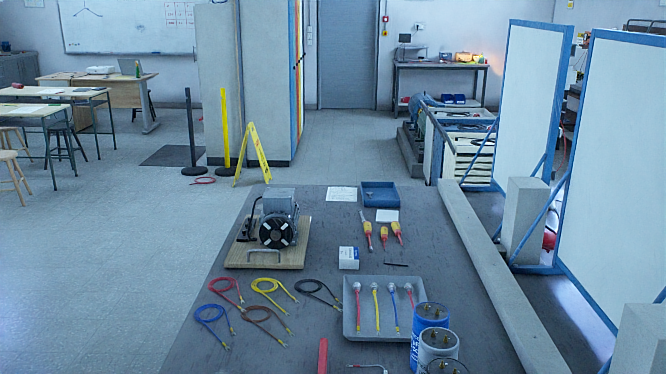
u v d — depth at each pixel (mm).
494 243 1993
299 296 1661
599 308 1474
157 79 8605
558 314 1574
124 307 3111
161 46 8399
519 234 1811
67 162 5847
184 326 1505
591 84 1548
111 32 8347
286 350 1405
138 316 3023
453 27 8190
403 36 7702
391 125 7674
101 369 2590
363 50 8489
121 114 8283
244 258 1846
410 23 8188
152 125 7405
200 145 6560
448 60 8161
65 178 5328
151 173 5498
